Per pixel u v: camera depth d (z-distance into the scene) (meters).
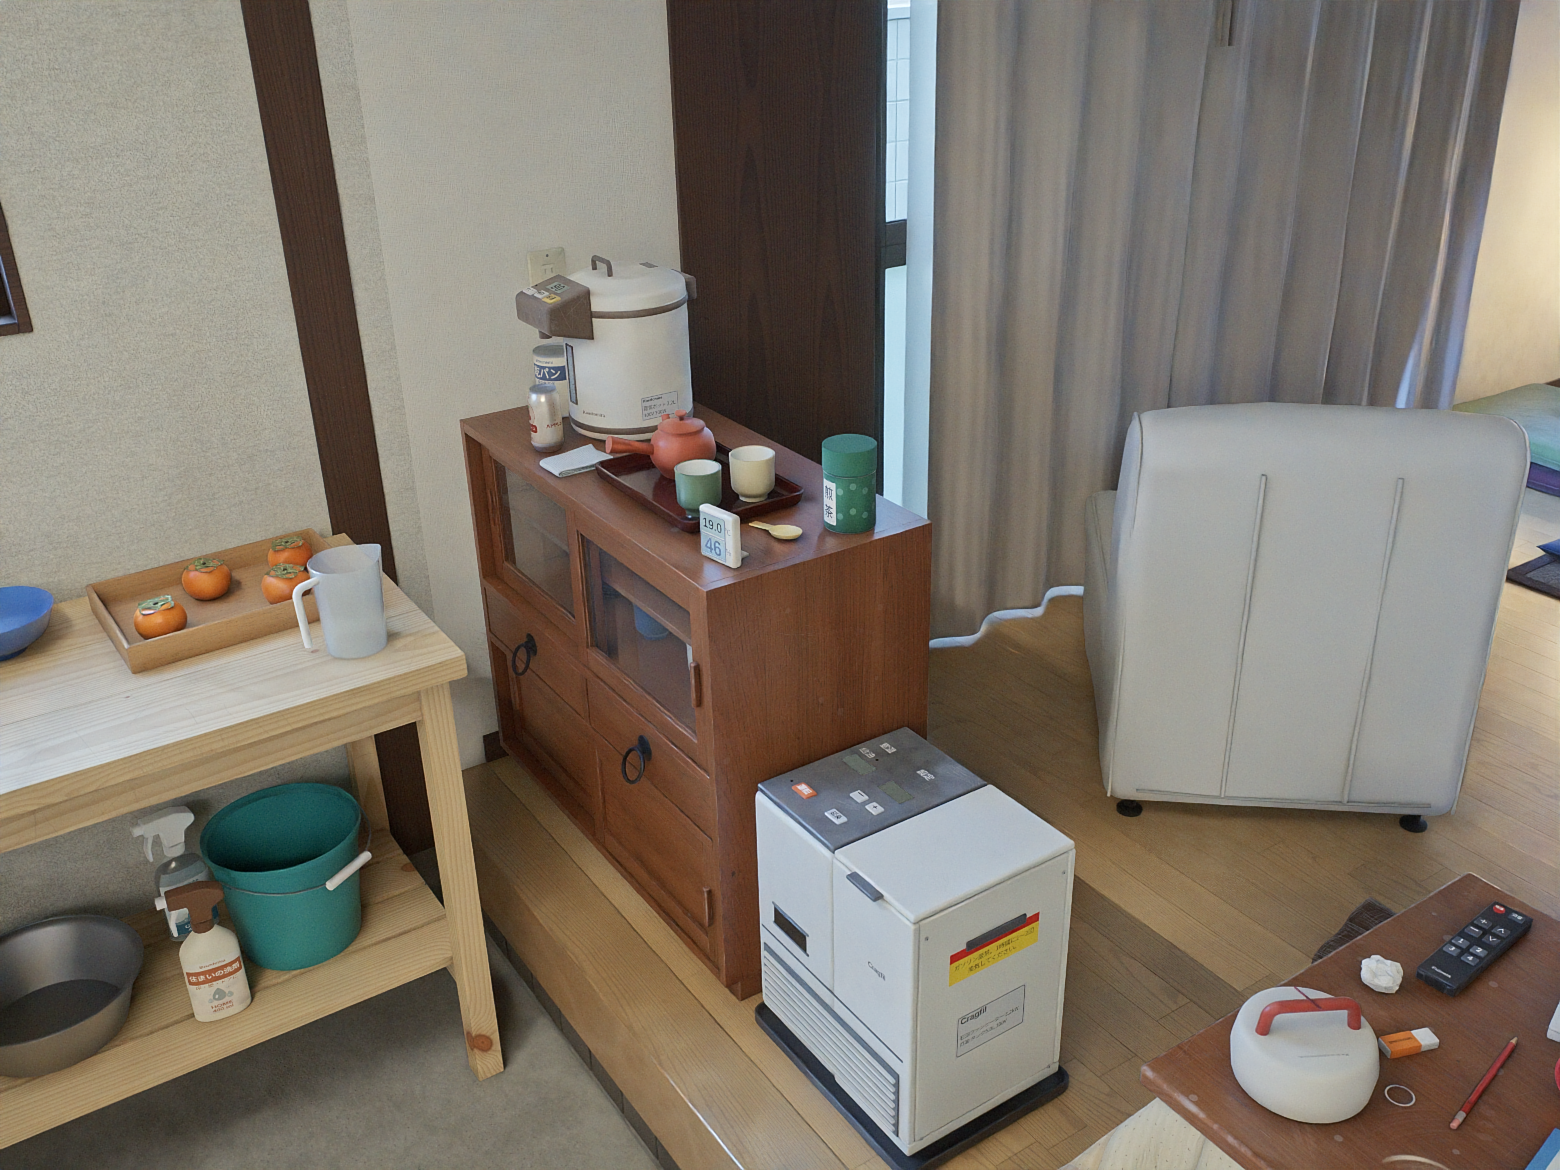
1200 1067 1.570
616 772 2.344
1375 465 2.255
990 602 3.344
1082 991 2.233
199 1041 2.224
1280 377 3.671
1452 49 3.534
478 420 2.520
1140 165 3.143
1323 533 2.308
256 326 2.317
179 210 2.193
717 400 2.850
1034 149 2.936
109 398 2.232
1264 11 3.189
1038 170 2.954
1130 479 2.357
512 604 2.545
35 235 2.098
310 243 2.314
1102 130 3.019
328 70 2.241
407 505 2.574
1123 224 3.099
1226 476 2.293
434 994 2.653
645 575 2.049
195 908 2.186
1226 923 2.370
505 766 2.842
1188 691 2.472
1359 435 2.262
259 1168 2.300
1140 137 3.107
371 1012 2.614
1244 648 2.414
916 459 3.140
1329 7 3.285
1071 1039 2.142
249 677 2.060
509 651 2.624
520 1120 2.377
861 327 2.985
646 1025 2.188
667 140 2.604
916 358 3.046
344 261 2.354
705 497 2.079
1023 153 2.935
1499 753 2.804
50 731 1.939
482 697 2.804
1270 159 3.336
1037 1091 2.044
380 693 2.054
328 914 2.343
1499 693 3.007
